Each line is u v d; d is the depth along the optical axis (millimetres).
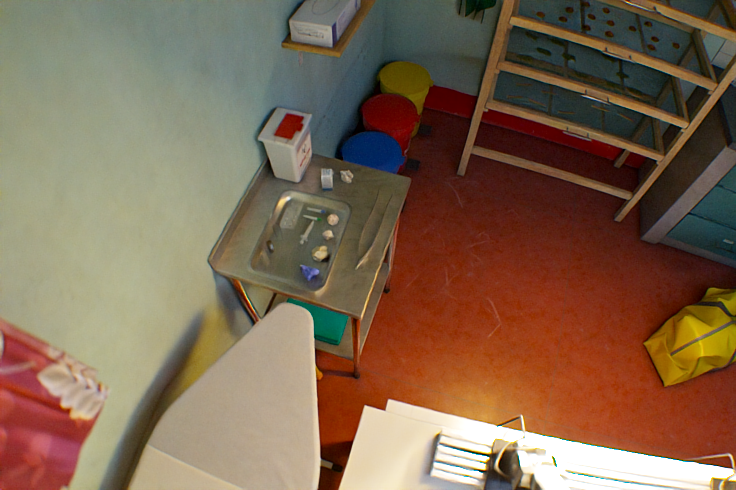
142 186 783
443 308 1954
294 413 902
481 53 2140
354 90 2009
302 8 1120
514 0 1541
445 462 957
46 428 511
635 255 2086
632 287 1997
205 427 881
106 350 793
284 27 1135
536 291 1993
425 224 2173
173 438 866
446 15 2019
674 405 1697
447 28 2081
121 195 731
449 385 1782
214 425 884
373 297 1707
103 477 850
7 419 437
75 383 570
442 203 2236
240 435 875
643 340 1859
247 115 1105
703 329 1534
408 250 2101
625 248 2107
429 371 1813
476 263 2066
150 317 927
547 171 2089
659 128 1818
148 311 914
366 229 1222
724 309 1595
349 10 1158
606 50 1421
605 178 2335
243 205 1218
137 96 691
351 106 2043
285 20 1126
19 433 461
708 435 1615
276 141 1143
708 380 1744
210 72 881
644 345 1837
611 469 903
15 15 413
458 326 1912
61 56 507
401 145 2116
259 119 1178
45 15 455
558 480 714
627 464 935
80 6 504
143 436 1002
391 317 1934
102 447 832
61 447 551
